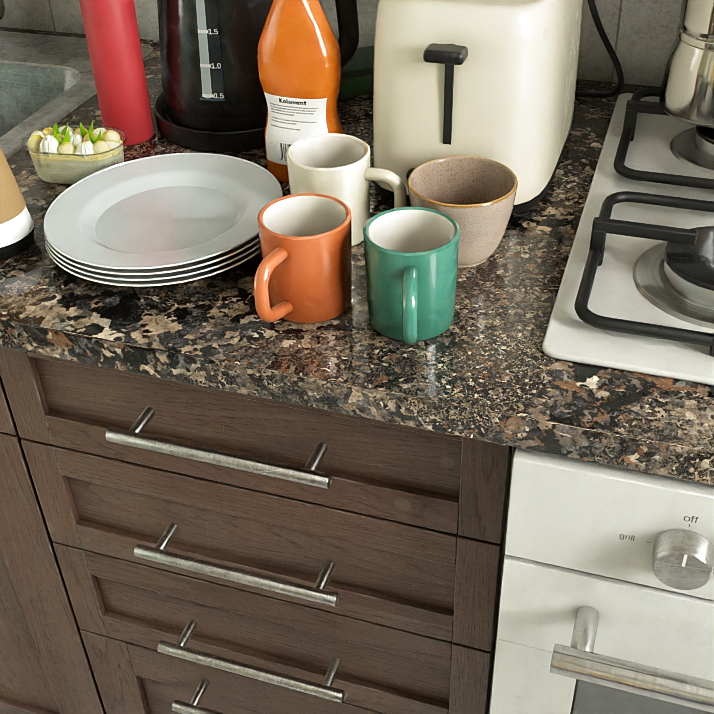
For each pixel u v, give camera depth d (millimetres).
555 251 863
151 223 881
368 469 840
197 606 1043
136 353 778
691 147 995
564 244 872
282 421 839
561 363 737
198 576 997
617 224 804
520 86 833
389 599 925
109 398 893
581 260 839
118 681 1175
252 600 991
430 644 941
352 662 1013
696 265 781
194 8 974
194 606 1045
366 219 873
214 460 817
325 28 889
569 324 766
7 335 814
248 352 760
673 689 717
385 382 726
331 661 1001
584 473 701
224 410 854
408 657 977
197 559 918
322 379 731
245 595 990
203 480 908
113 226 881
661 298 785
